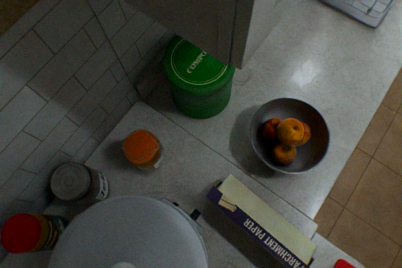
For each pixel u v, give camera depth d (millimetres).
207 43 377
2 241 625
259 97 907
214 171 839
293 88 913
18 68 477
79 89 644
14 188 648
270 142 825
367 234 1630
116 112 845
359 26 980
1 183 602
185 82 718
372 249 1605
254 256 766
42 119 598
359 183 1719
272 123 797
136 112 901
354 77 921
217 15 314
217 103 810
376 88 907
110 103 789
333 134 864
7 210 671
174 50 747
